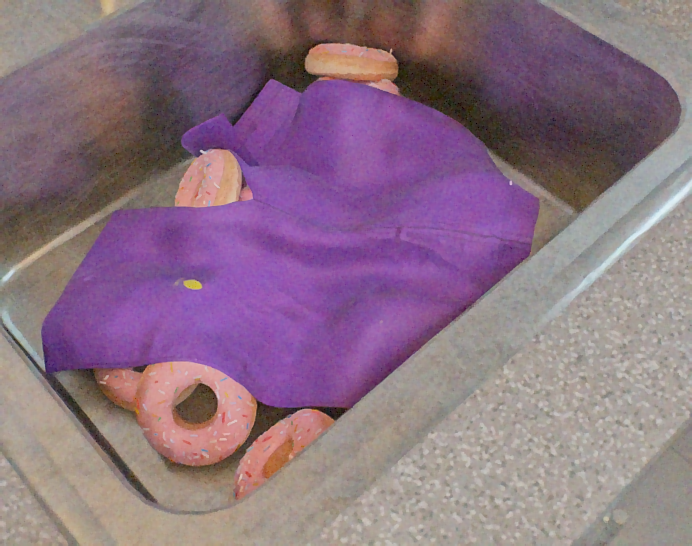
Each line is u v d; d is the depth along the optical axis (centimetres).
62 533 42.6
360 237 66.5
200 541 42.1
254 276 68.8
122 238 72.1
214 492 61.4
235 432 60.2
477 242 63.7
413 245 65.4
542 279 51.0
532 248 73.8
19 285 72.2
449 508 43.2
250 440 63.8
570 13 65.3
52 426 45.8
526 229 63.4
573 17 65.2
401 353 61.8
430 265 65.6
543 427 45.7
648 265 51.8
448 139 75.6
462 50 76.1
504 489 43.7
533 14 67.8
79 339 63.0
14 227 70.8
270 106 81.4
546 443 45.2
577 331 49.2
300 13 80.1
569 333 49.1
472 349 48.3
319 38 83.9
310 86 79.0
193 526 42.6
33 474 44.1
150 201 77.4
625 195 54.7
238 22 75.3
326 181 76.4
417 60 81.5
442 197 66.3
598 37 64.2
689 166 55.9
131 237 71.8
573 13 65.3
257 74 80.7
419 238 65.0
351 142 75.9
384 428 45.5
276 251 69.3
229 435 60.1
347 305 65.2
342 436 45.3
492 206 65.2
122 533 42.4
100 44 66.6
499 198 65.9
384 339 61.4
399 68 84.3
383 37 83.5
